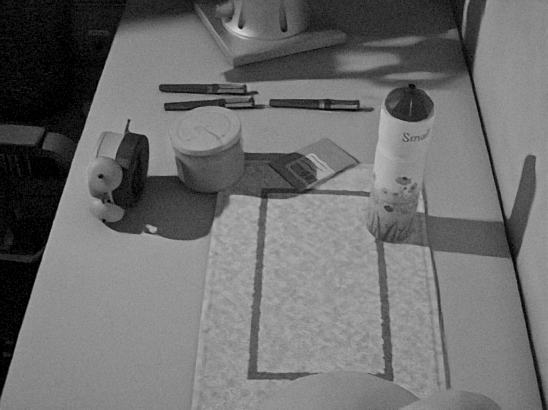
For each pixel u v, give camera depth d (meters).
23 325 1.001
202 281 1.059
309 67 1.410
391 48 1.458
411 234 1.119
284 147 1.255
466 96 1.358
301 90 1.361
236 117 1.166
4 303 1.315
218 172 1.152
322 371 0.955
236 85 1.343
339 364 0.963
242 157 1.181
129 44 1.458
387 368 0.959
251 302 1.030
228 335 0.992
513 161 1.128
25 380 0.942
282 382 0.944
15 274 1.362
